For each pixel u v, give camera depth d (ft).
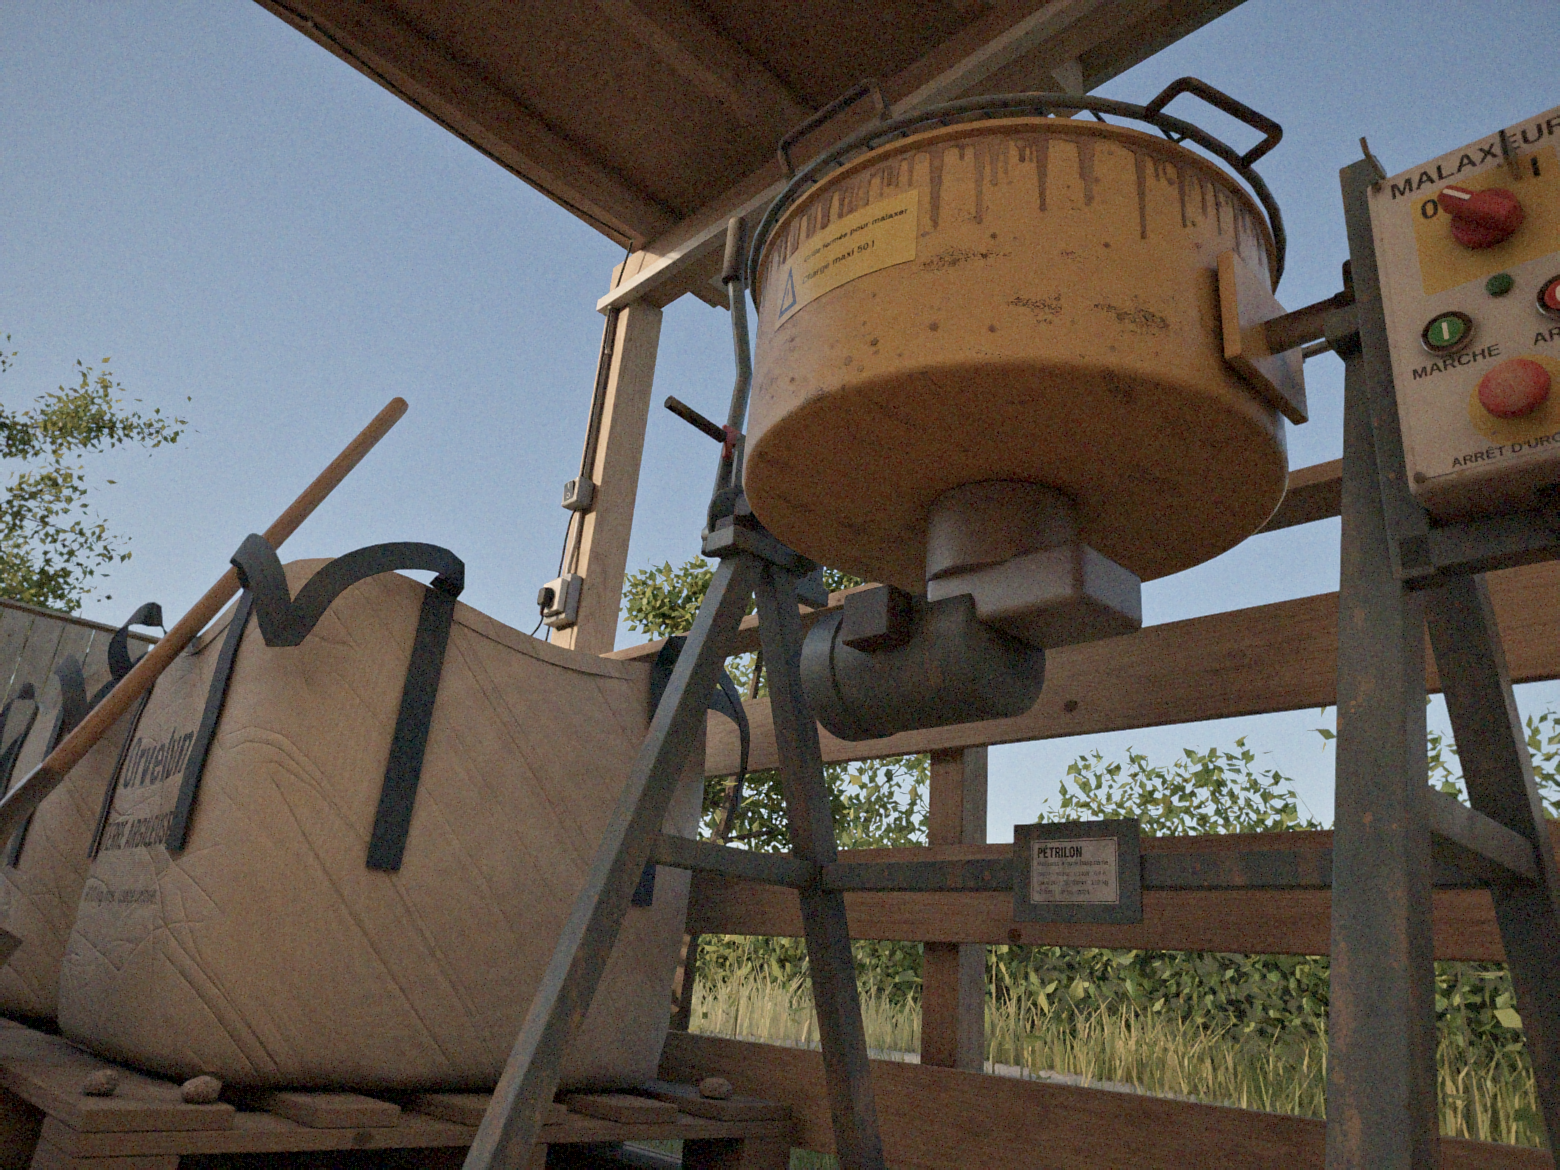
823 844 4.874
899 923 5.589
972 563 3.757
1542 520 2.364
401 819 4.730
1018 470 3.755
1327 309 3.315
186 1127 3.698
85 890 5.518
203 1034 4.263
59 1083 4.032
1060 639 3.834
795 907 6.149
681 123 9.442
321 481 6.174
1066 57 7.231
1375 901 2.145
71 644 19.602
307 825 4.528
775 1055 5.911
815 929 4.824
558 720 5.420
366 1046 4.509
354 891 4.553
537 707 5.350
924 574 4.734
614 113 9.421
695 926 6.705
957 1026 5.252
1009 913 5.143
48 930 6.696
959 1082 5.053
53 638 19.427
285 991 4.338
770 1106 5.483
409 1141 4.201
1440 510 2.506
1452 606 3.075
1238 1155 4.105
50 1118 3.758
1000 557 3.714
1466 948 3.791
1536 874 2.903
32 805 4.906
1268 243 3.885
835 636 4.157
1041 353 3.174
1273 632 4.646
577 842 5.353
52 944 6.677
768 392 3.776
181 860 4.635
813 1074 5.683
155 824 4.977
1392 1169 1.862
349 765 4.684
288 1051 4.324
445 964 4.773
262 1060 4.277
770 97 8.755
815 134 8.678
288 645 4.543
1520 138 2.511
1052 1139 4.646
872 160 3.664
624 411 9.725
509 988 4.960
